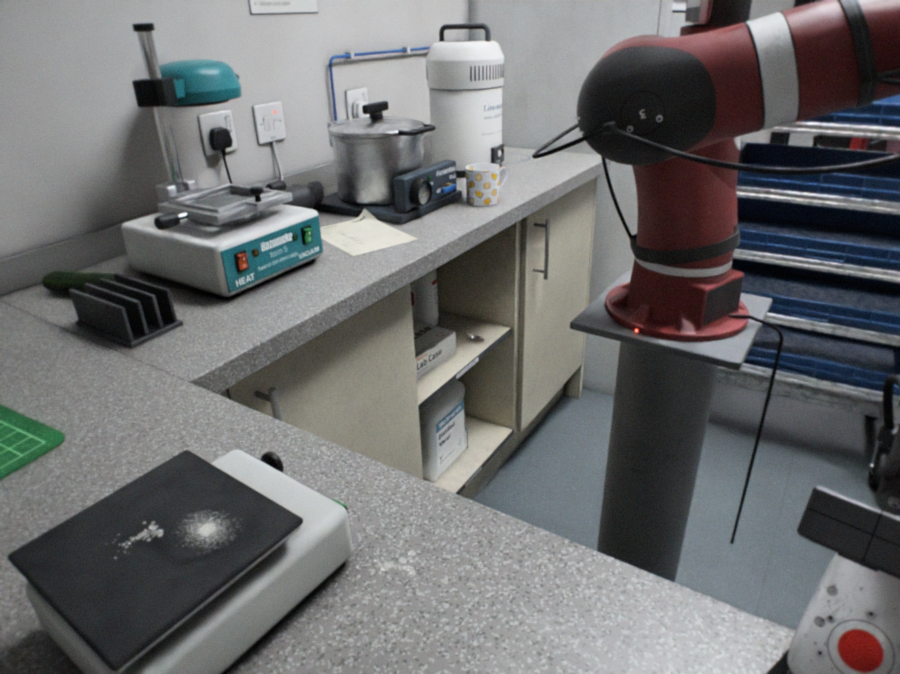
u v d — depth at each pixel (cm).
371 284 104.5
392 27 174.7
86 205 114.5
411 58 185.0
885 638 30.4
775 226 201.6
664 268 85.4
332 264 113.0
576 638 43.8
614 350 226.2
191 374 78.9
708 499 183.1
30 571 39.5
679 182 81.0
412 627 45.1
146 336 87.2
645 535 105.4
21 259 105.8
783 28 55.6
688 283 84.7
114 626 35.8
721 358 80.5
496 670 41.8
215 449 64.7
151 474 48.2
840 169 46.6
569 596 47.1
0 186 101.5
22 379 78.8
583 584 48.1
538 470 197.5
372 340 114.9
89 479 60.8
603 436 212.3
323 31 153.7
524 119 209.0
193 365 80.9
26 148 103.6
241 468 52.2
